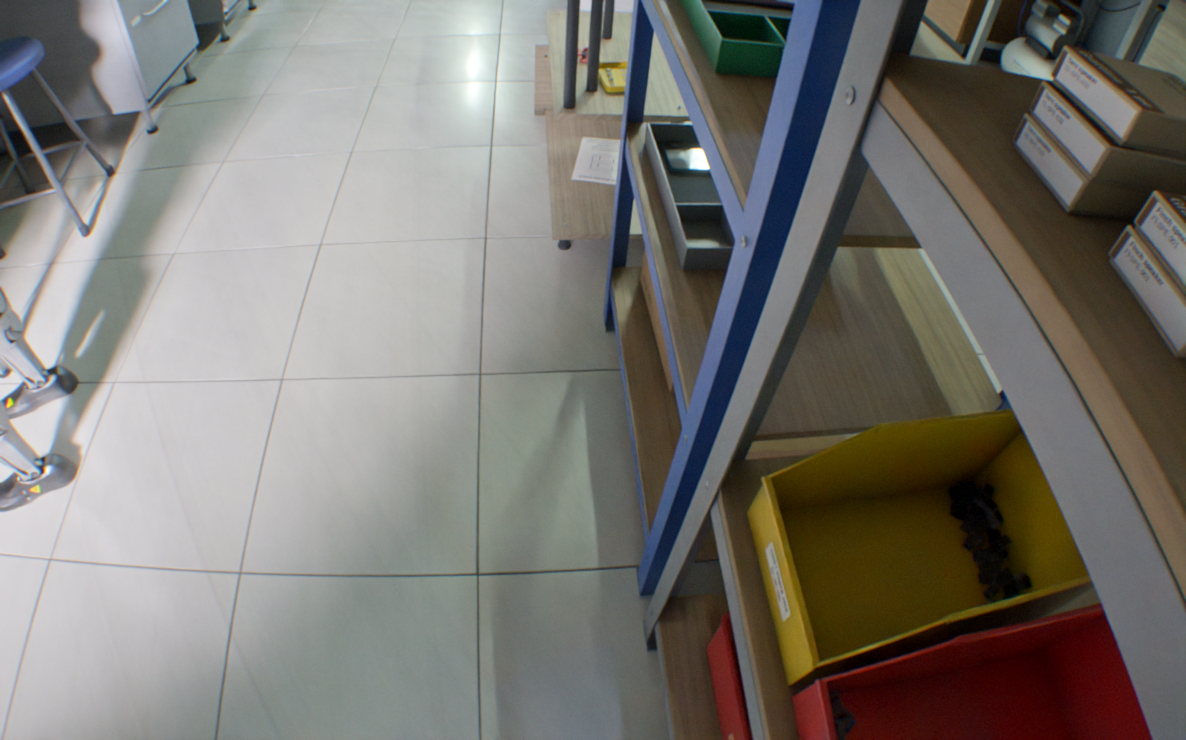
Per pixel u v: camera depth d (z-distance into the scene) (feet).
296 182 5.290
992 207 0.655
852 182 1.133
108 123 5.977
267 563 3.117
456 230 4.955
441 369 4.063
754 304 1.577
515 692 2.824
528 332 4.316
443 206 5.145
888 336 2.422
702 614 2.760
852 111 0.939
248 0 7.975
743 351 1.716
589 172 5.228
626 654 2.985
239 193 5.164
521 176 5.475
